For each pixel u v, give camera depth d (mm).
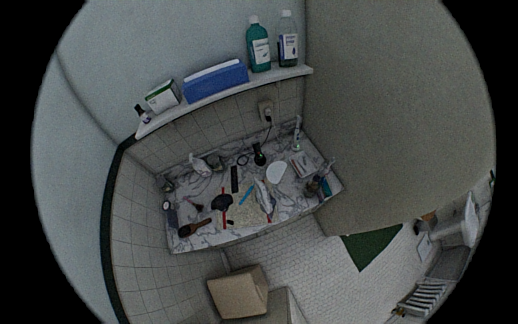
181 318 250
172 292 349
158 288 297
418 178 219
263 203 498
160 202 672
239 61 423
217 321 409
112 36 146
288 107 743
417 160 217
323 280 883
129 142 477
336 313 604
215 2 251
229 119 662
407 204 264
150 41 257
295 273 979
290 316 397
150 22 205
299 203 631
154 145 574
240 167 793
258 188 530
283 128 835
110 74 239
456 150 88
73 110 153
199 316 348
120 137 436
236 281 612
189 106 384
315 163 721
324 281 874
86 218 158
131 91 342
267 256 1118
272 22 369
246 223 602
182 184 771
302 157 775
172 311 250
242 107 637
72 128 157
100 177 294
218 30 338
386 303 446
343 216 719
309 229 1220
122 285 147
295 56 425
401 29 113
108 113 328
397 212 310
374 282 698
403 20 91
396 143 281
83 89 175
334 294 759
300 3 317
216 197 644
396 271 662
